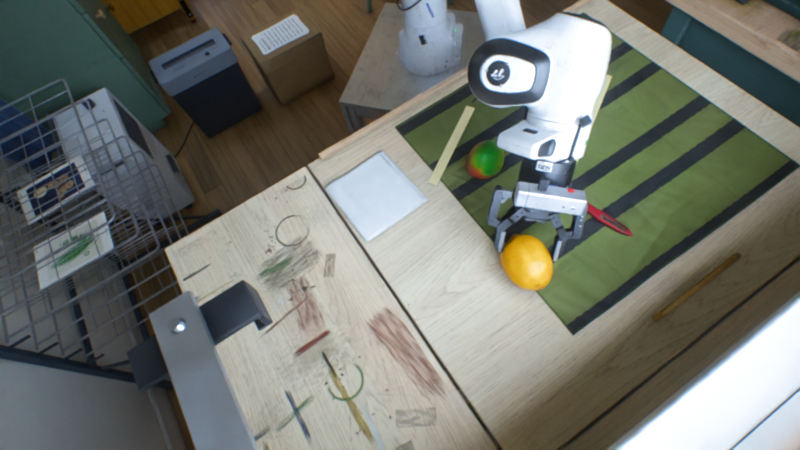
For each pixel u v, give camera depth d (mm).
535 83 556
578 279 708
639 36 931
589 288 700
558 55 547
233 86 1863
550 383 644
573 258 725
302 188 850
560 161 598
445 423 635
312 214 821
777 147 776
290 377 690
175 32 2378
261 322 322
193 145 1995
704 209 738
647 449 424
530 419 625
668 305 642
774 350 451
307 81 2015
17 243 1257
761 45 826
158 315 290
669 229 729
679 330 657
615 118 842
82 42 1608
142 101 1899
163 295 1668
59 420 1022
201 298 768
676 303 640
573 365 651
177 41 2341
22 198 1117
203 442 250
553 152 573
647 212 747
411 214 797
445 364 673
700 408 435
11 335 946
